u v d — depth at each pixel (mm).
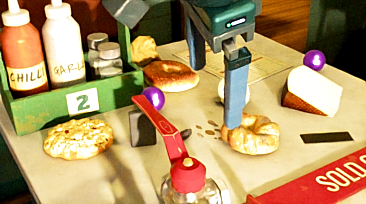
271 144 641
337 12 2224
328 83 816
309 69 829
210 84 847
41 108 702
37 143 685
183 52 977
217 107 771
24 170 631
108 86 744
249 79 856
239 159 640
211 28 361
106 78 739
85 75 771
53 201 570
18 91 718
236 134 647
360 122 720
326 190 572
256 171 616
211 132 700
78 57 737
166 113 756
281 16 1873
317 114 743
